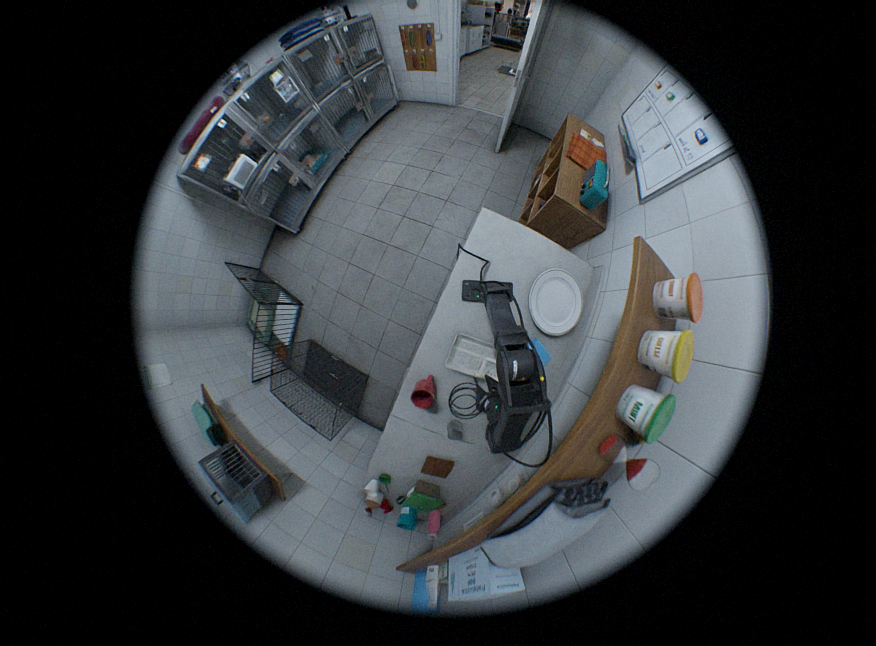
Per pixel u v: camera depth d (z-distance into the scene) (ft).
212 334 2.892
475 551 0.596
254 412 2.395
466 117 5.488
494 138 5.429
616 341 0.788
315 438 3.195
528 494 0.695
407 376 2.221
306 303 5.216
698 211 0.502
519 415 0.995
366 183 5.361
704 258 0.495
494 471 2.040
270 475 1.041
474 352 2.204
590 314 2.011
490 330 2.239
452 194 5.323
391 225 5.292
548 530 0.366
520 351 1.149
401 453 2.170
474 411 2.186
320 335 5.177
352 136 4.721
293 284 5.243
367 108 4.228
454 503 2.110
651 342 0.633
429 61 3.075
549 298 2.224
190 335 1.873
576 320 2.153
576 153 2.127
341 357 5.152
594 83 1.868
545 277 2.189
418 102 5.558
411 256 5.254
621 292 1.592
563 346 2.227
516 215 5.295
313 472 2.157
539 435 1.850
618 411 0.684
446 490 2.131
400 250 5.262
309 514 1.104
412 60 2.991
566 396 1.835
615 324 1.548
